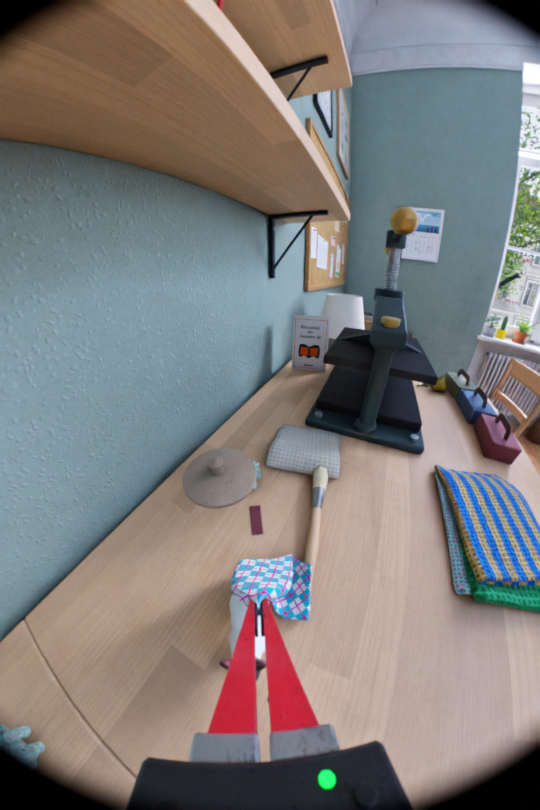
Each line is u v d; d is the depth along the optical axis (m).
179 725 0.087
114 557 0.223
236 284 0.456
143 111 0.105
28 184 0.110
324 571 0.223
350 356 0.431
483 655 0.108
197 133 0.150
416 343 0.527
